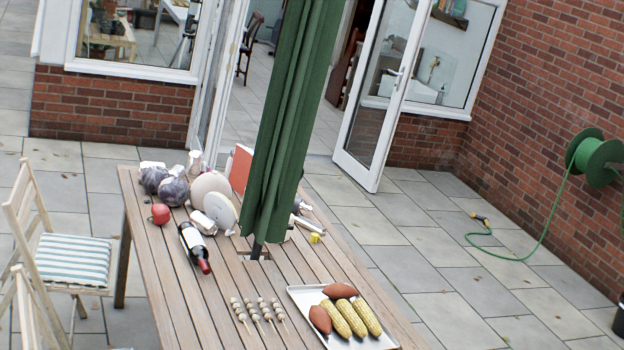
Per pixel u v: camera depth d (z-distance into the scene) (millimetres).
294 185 2256
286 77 2110
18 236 2184
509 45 5724
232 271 2253
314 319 2033
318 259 2496
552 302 4268
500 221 5475
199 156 2884
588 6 4872
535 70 5407
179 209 2589
